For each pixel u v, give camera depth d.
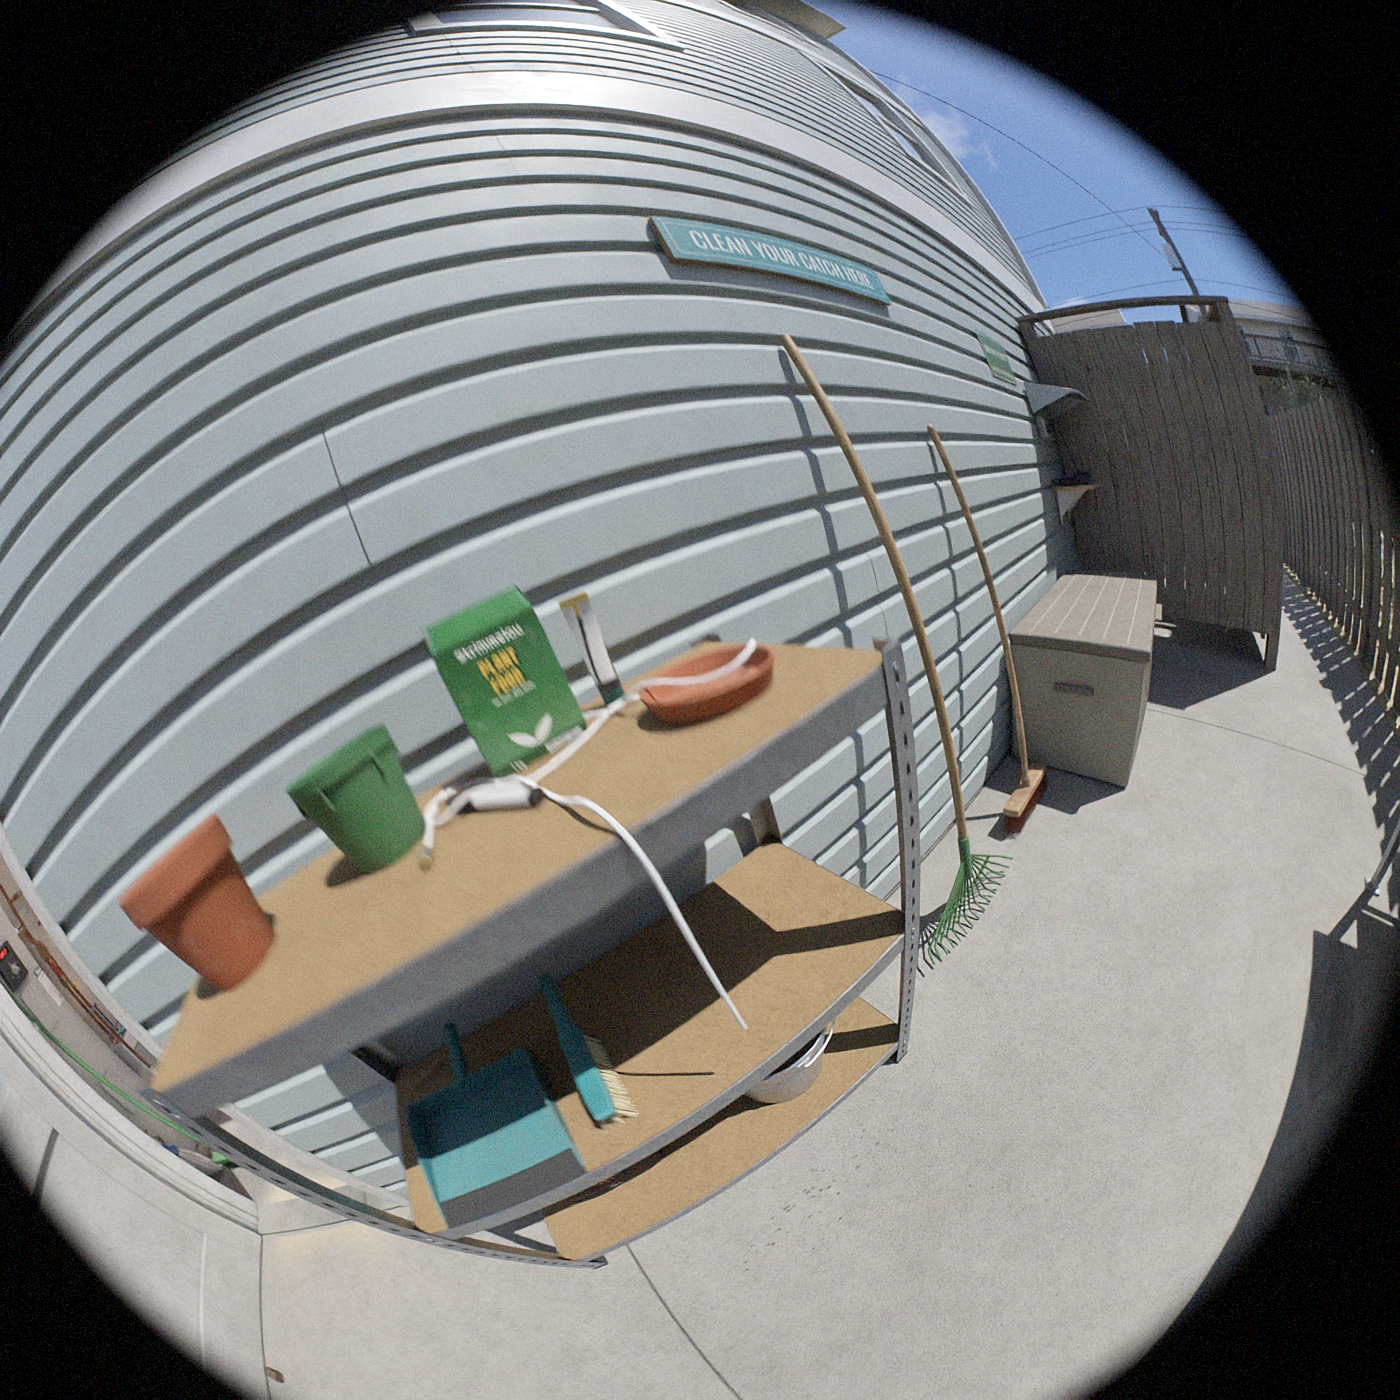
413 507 0.474
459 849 0.362
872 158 0.556
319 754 0.486
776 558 0.761
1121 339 0.744
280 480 0.369
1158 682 1.354
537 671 0.466
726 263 0.531
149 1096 0.117
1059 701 1.204
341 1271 0.389
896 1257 0.377
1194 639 1.411
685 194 0.445
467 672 0.429
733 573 0.726
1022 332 1.231
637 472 0.621
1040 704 1.284
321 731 0.484
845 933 0.607
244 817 0.439
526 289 0.428
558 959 0.732
